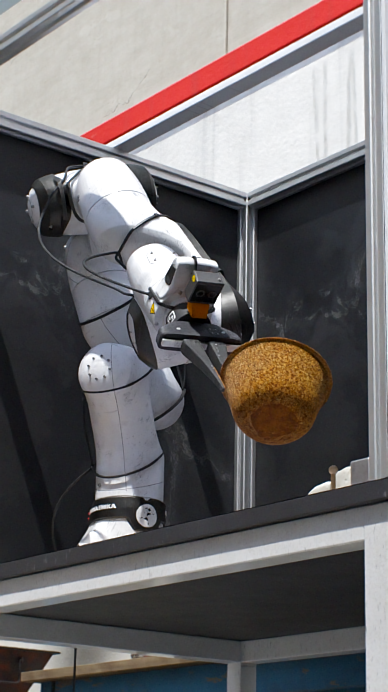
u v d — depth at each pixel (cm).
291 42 413.6
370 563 167.9
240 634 279.5
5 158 285.4
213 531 188.1
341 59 400.5
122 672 341.5
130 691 339.9
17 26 252.9
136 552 201.3
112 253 245.0
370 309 174.4
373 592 166.7
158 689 332.4
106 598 240.4
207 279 218.0
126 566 202.1
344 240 296.0
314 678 296.4
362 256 291.1
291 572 214.0
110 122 475.5
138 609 251.3
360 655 288.2
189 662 320.2
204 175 437.1
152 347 233.6
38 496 273.7
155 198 267.2
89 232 251.6
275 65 265.5
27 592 219.0
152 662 329.6
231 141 430.4
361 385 284.3
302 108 408.9
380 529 167.7
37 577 217.8
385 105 179.3
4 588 223.9
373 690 163.8
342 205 298.4
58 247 288.4
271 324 307.9
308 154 403.2
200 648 282.5
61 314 285.5
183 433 297.3
